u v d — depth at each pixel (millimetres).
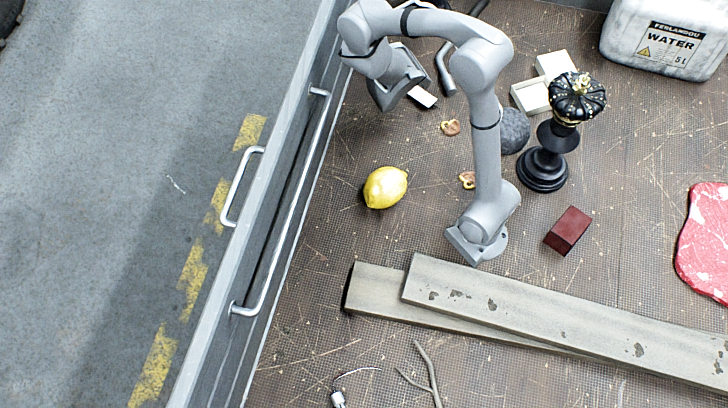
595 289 1284
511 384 1191
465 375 1196
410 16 1003
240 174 1070
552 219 1356
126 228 1935
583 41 1595
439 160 1418
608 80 1538
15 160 2038
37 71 2207
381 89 1315
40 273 1861
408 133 1450
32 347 1759
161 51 2263
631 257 1319
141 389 1713
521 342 1206
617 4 1470
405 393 1178
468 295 1224
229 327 968
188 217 1958
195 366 869
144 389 1714
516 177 1403
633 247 1330
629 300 1275
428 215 1353
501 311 1210
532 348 1214
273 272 981
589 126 1473
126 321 1800
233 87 2196
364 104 1486
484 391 1183
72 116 2123
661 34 1450
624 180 1407
